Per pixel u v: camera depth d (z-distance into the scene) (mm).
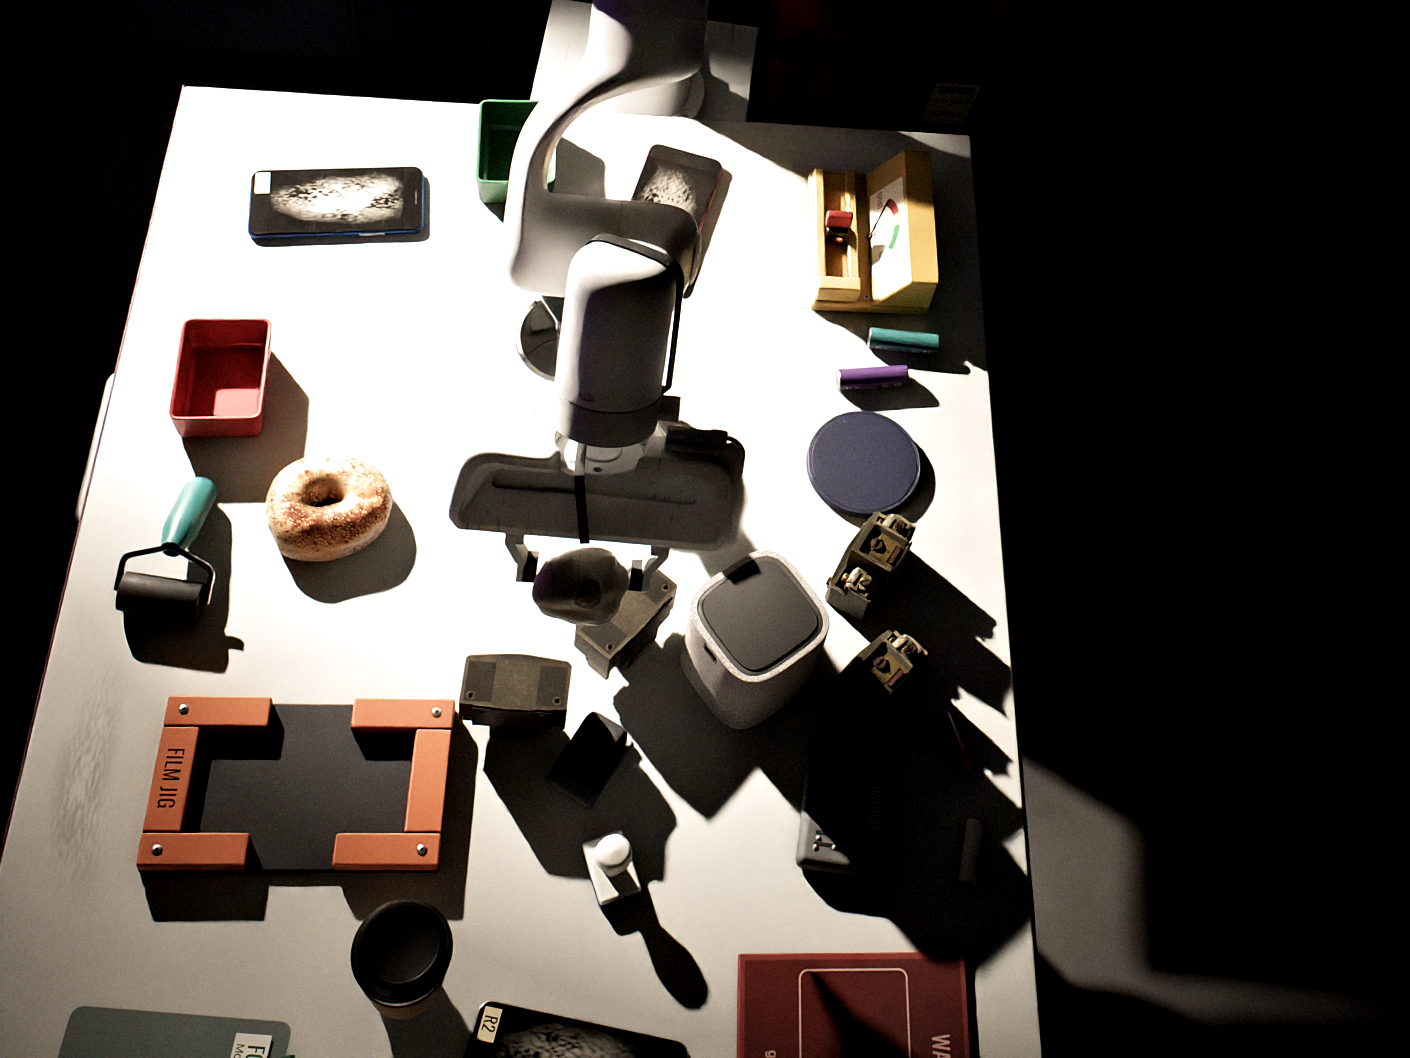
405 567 1626
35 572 2381
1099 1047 2253
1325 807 2477
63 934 1412
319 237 1807
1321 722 2547
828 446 1753
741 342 1815
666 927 1486
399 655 1579
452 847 1495
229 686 1541
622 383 1386
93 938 1414
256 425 1656
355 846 1466
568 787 1531
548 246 1430
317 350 1735
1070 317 2873
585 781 1511
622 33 1448
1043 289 2896
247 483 1647
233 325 1700
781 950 1490
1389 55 2973
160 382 1690
